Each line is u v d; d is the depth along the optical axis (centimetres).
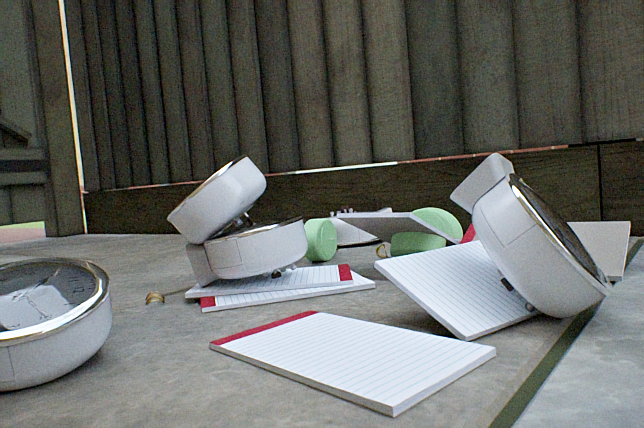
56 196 172.8
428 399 28.4
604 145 78.8
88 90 171.2
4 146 163.7
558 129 82.7
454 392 29.0
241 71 126.4
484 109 90.2
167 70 144.3
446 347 34.7
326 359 34.4
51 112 172.3
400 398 27.3
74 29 172.6
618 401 26.2
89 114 171.3
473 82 91.1
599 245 56.3
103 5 160.6
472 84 91.3
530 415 25.5
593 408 25.7
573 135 81.2
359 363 33.1
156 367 37.2
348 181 109.1
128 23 152.5
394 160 102.1
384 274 43.4
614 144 77.9
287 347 37.5
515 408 27.4
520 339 36.7
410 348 35.1
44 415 30.5
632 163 76.7
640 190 76.4
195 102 137.9
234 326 46.4
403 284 41.6
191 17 135.0
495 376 30.7
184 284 69.3
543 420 24.9
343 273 61.4
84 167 179.1
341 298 53.6
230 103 128.8
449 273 44.7
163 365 37.5
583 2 79.5
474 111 91.6
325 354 35.3
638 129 75.8
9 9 165.7
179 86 140.4
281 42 116.6
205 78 134.8
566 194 82.8
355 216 62.9
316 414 27.7
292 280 59.6
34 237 183.2
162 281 73.0
